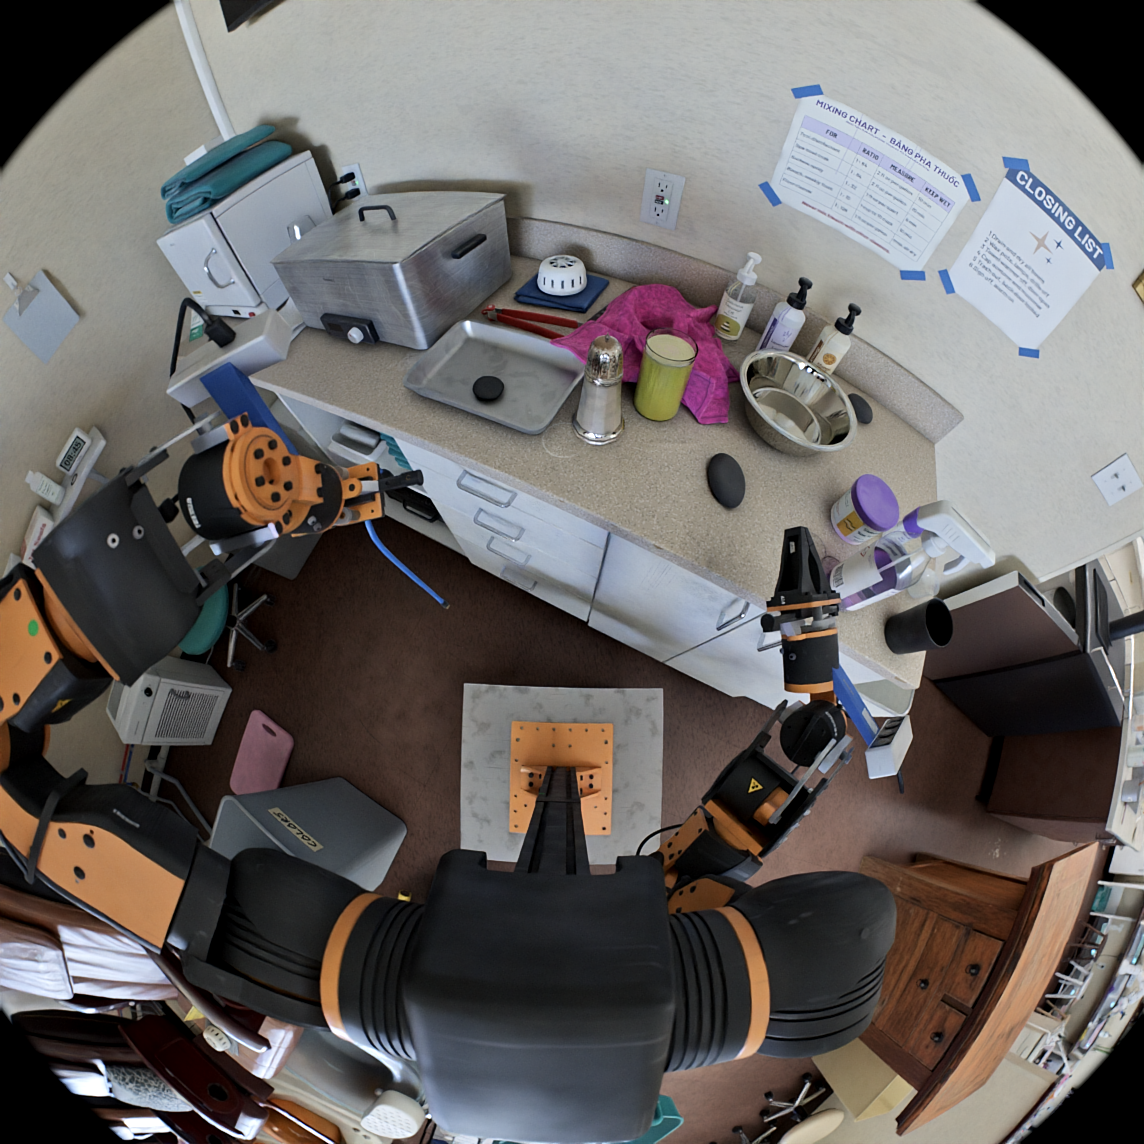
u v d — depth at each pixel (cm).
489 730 83.6
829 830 116.6
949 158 14.6
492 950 11.8
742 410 57.2
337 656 133.2
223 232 40.2
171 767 113.9
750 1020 9.8
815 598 29.9
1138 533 25.0
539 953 11.9
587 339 56.6
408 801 119.7
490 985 9.5
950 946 50.2
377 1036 9.1
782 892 16.6
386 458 99.6
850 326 43.1
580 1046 8.0
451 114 38.3
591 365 42.5
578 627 138.2
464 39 21.2
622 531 51.6
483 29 19.2
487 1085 7.0
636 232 56.4
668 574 62.9
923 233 28.3
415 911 15.8
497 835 76.9
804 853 114.4
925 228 27.3
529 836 35.0
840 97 16.6
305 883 14.2
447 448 53.9
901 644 43.7
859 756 124.6
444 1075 7.1
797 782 30.8
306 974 10.8
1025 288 21.6
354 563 143.5
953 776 119.2
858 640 47.0
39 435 34.4
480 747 82.4
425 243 42.7
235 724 123.1
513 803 78.2
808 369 53.7
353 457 99.9
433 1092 6.7
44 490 38.5
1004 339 31.6
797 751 31.9
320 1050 57.9
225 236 41.4
